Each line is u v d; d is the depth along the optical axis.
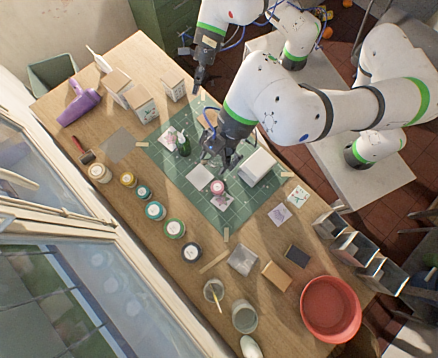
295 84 0.474
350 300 0.927
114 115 1.192
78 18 1.751
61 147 1.199
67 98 1.216
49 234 0.451
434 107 0.588
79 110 1.136
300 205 1.076
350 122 0.504
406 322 1.563
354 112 0.497
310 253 1.021
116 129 1.171
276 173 1.114
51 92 1.224
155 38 1.988
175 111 1.201
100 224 0.727
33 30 1.613
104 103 1.210
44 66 1.769
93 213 0.767
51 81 1.894
